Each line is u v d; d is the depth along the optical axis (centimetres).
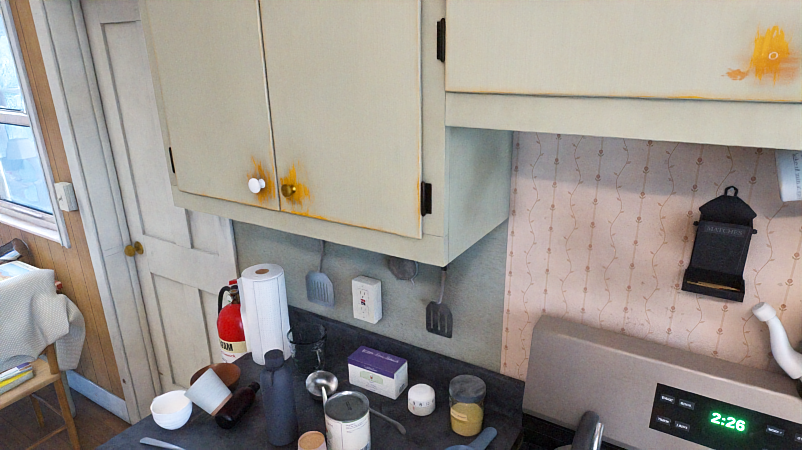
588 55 65.5
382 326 145.1
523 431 125.2
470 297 126.0
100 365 257.7
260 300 142.4
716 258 89.3
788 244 87.6
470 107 77.2
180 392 129.1
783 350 85.1
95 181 213.9
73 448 236.5
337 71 87.1
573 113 69.5
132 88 198.1
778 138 58.3
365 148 88.8
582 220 105.4
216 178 113.0
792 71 55.1
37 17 191.1
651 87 62.7
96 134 211.2
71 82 200.0
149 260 227.0
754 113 58.8
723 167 89.3
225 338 159.2
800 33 53.9
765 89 56.8
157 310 236.5
